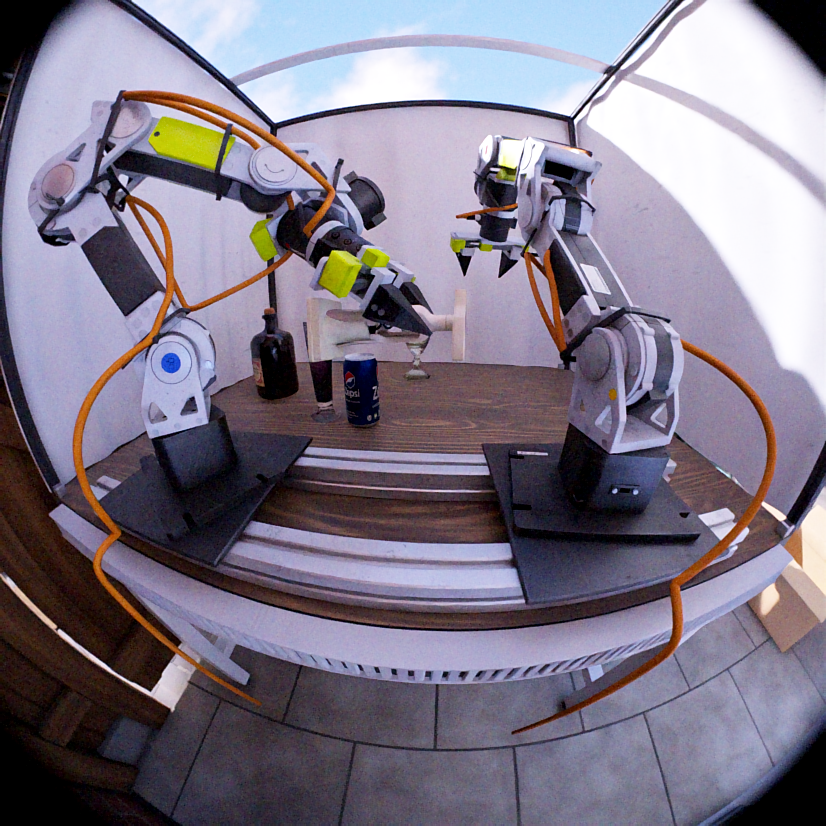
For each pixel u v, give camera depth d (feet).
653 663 0.287
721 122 0.435
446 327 0.816
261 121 1.901
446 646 0.475
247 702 1.495
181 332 0.609
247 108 1.616
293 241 0.781
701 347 1.115
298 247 0.790
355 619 0.531
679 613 0.291
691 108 0.565
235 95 1.340
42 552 0.702
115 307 1.066
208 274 1.913
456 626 0.515
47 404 0.671
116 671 0.840
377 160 2.317
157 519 0.567
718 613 0.401
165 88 0.723
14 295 0.403
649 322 0.492
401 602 0.539
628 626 0.430
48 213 0.234
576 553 0.528
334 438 1.407
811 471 0.394
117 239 0.400
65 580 0.816
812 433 0.407
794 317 0.458
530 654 0.432
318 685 1.840
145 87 0.575
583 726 1.231
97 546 0.535
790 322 0.486
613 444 0.532
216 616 0.477
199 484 0.706
